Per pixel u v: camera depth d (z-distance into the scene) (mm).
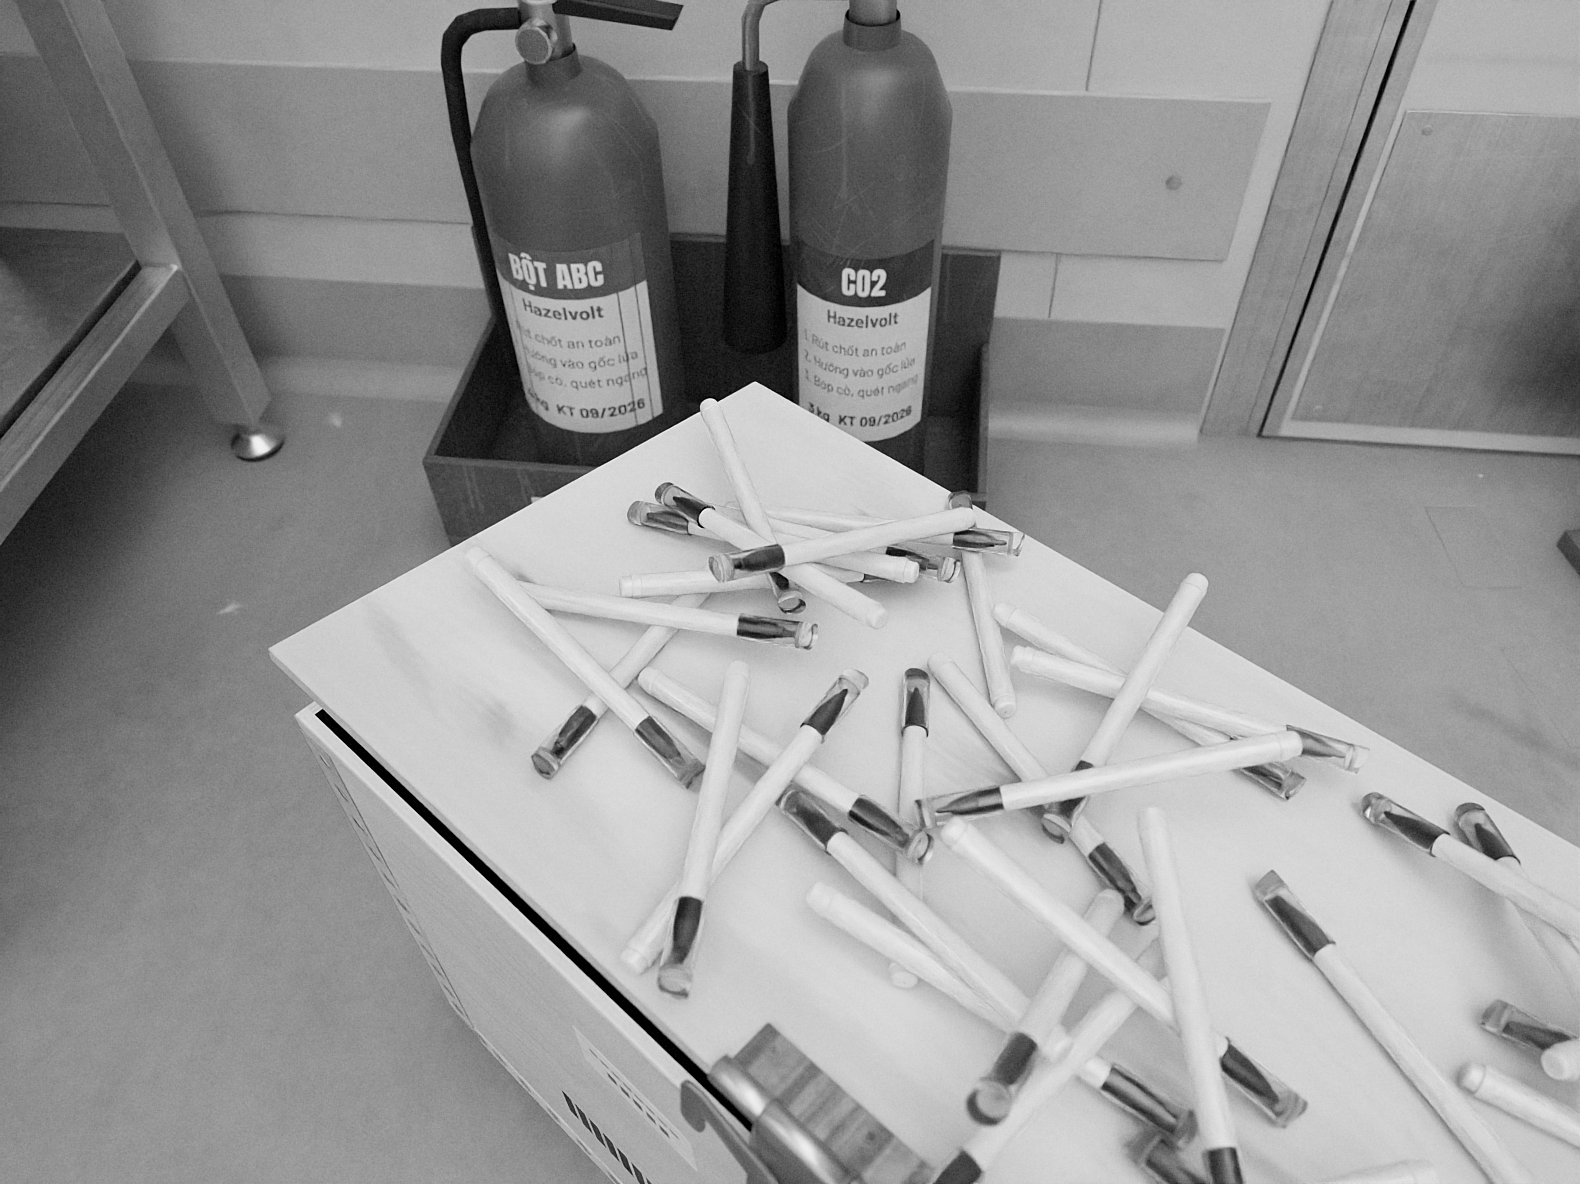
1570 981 405
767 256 909
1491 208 956
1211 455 1143
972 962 395
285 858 878
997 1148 360
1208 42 898
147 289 984
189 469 1160
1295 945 443
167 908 853
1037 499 1108
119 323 954
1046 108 943
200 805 909
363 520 1108
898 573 539
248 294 1179
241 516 1115
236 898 857
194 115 1038
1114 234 1015
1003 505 1104
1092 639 554
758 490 618
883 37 782
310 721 547
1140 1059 407
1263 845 475
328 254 1136
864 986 420
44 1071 778
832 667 531
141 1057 783
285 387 1238
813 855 459
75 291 976
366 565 1070
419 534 1095
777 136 987
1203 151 953
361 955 827
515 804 467
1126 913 449
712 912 438
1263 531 1075
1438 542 1062
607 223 865
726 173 1017
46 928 845
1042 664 511
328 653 518
